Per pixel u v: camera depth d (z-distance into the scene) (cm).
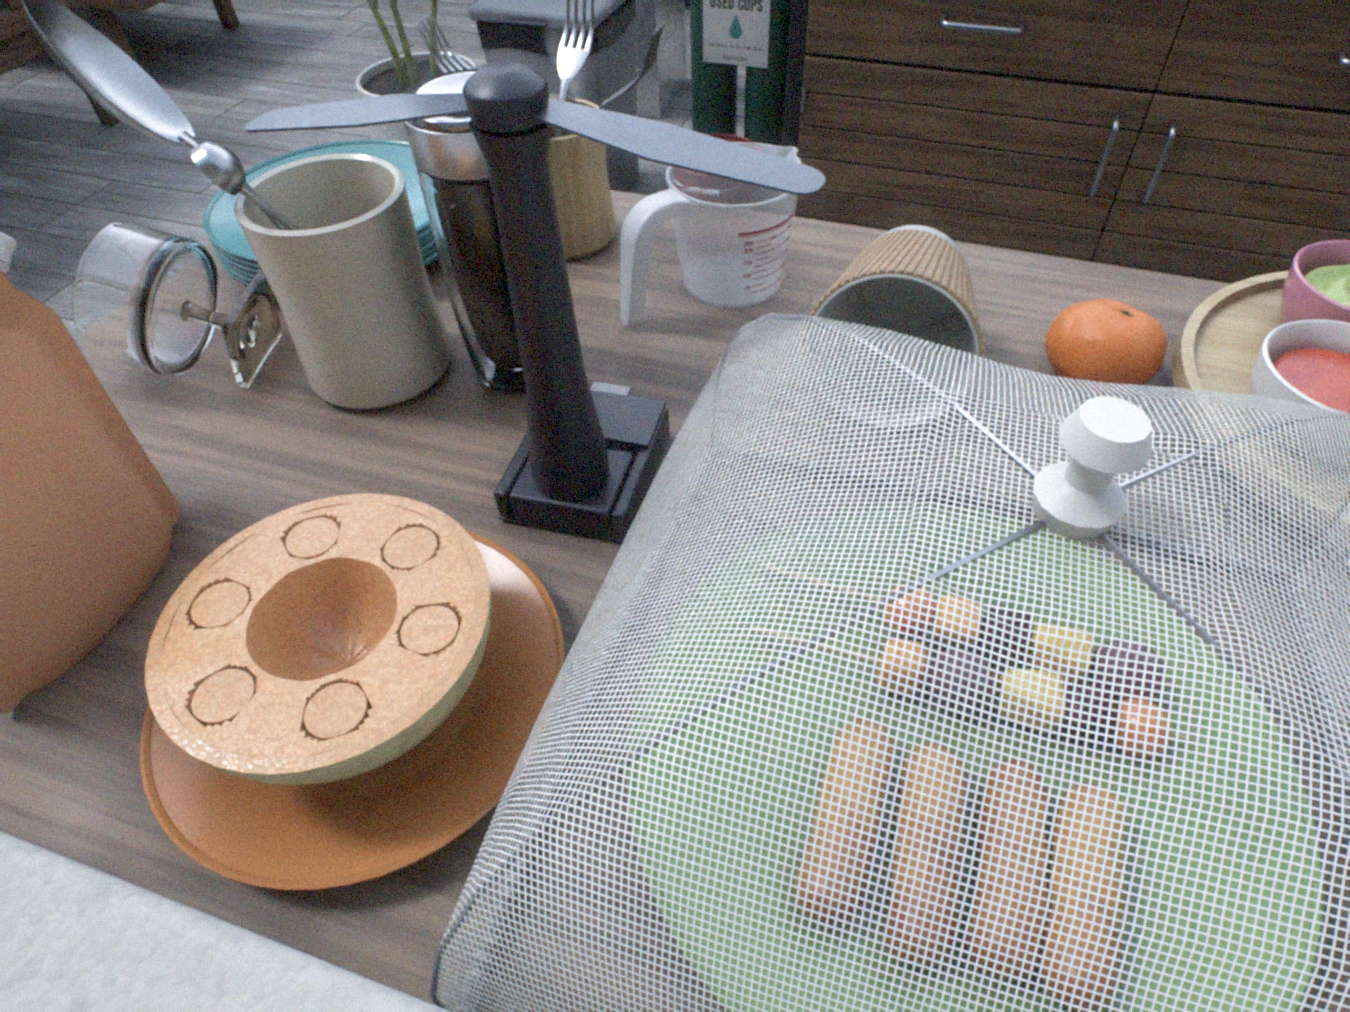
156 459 50.9
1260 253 154.9
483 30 191.6
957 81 149.8
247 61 303.0
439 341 53.8
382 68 220.9
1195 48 135.1
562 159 58.7
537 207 33.3
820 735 37.6
